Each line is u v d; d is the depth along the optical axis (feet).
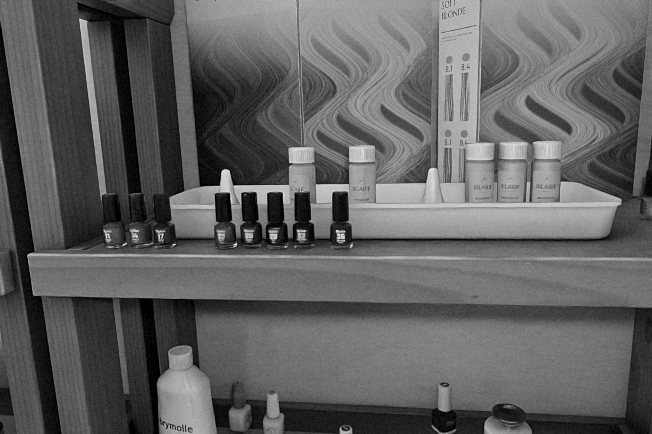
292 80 2.223
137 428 2.722
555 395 2.765
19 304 1.769
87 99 1.831
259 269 1.556
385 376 2.877
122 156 2.426
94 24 2.317
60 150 1.682
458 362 2.802
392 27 2.242
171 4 2.532
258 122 2.343
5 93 1.684
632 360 2.515
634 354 2.494
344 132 2.287
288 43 2.198
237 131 2.406
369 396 2.915
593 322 2.659
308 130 2.253
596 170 2.254
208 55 2.398
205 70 2.422
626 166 2.272
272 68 2.256
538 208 1.604
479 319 2.738
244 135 2.392
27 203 1.783
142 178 2.434
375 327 2.827
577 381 2.733
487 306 2.718
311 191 1.784
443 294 1.494
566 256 1.436
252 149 2.386
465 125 2.190
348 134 2.292
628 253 1.446
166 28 2.470
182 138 2.760
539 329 2.705
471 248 1.575
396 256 1.495
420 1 2.245
